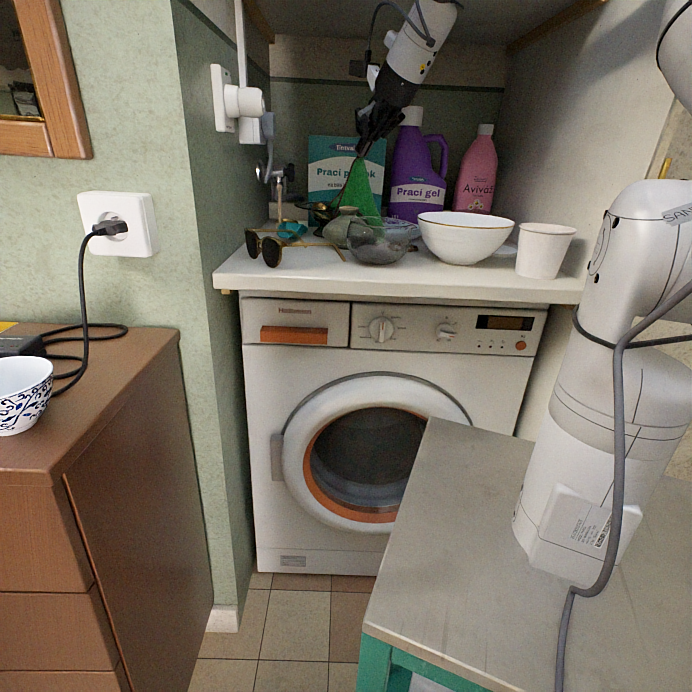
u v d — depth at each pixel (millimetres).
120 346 586
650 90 578
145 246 566
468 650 313
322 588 1118
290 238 901
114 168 559
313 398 858
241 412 925
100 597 481
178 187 569
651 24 585
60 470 383
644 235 252
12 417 384
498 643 318
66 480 405
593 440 314
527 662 308
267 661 959
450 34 985
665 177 560
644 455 303
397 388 819
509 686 295
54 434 410
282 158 1187
